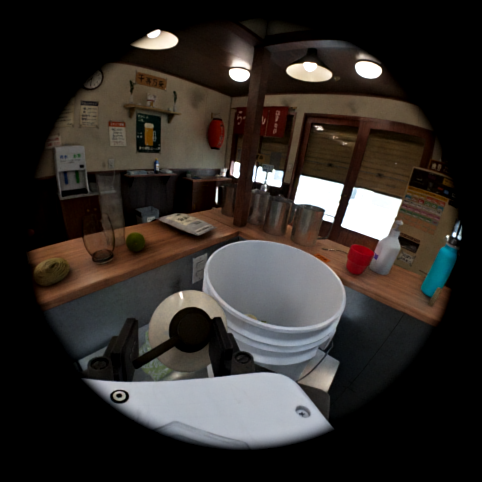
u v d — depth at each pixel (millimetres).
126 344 95
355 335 657
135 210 2680
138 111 2292
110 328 535
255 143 763
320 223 765
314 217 742
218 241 773
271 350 294
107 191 2117
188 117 2877
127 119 2229
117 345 91
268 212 838
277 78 2244
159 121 2555
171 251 629
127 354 93
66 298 392
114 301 521
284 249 546
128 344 96
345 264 697
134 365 97
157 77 2281
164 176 2941
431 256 1645
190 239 724
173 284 688
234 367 92
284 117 2783
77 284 423
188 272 728
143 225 783
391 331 571
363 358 653
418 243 1749
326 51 1374
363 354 650
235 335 313
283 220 832
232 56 1780
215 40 1464
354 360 678
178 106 2682
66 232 1938
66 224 1858
